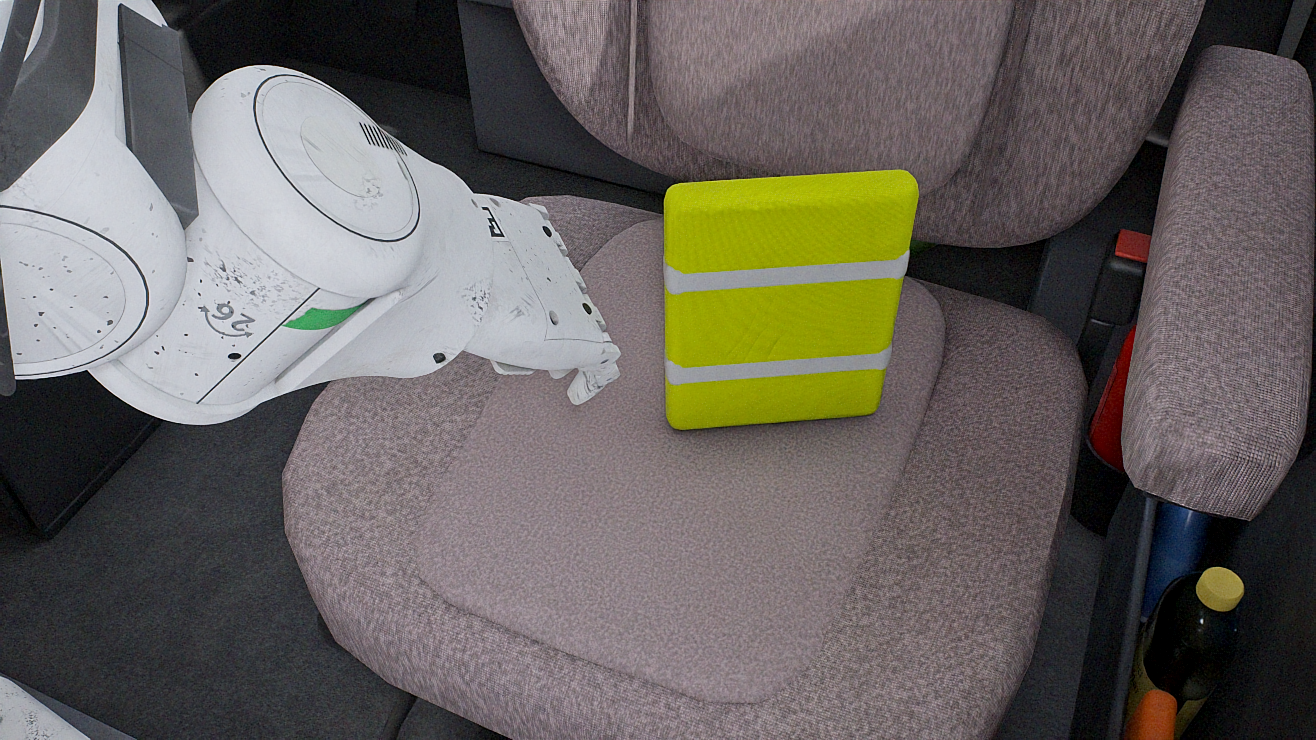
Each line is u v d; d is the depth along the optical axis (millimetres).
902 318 866
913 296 885
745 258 672
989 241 876
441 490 753
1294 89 693
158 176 281
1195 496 520
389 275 325
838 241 670
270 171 298
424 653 701
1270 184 622
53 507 1307
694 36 845
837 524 730
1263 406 508
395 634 706
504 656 683
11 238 255
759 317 708
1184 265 574
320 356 367
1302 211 606
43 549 1311
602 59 897
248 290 313
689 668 660
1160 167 1542
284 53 2085
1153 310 564
